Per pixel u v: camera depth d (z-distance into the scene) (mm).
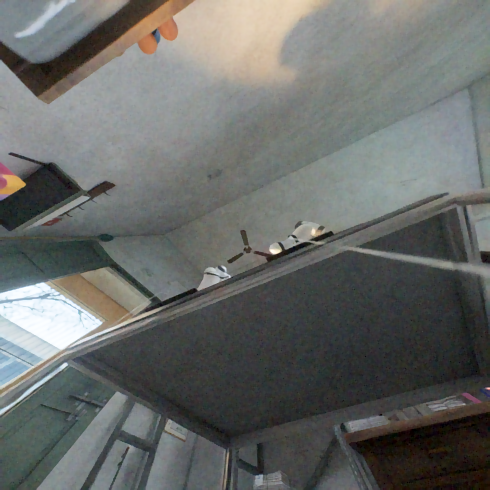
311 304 453
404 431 599
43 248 1191
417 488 498
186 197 1805
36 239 1269
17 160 635
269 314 464
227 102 801
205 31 505
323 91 1044
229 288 384
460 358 558
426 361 560
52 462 694
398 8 712
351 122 1775
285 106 1024
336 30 686
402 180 2866
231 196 2629
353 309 463
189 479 1104
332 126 1655
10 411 734
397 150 2685
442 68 1464
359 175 2819
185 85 636
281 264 388
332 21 643
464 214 333
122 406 1072
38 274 1107
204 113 805
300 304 452
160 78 576
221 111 840
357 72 1008
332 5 588
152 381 570
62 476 746
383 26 767
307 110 1175
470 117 2532
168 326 473
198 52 550
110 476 857
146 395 574
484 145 2618
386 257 401
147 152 893
